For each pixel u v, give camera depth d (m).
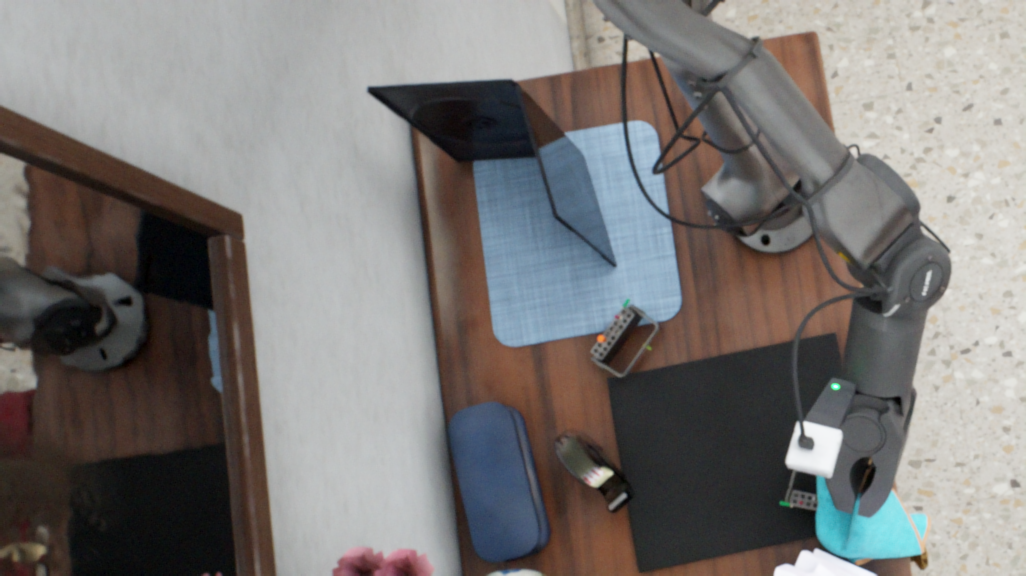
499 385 1.114
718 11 2.019
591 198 1.108
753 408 1.106
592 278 1.127
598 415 1.109
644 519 1.090
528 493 1.061
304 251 0.901
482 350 1.119
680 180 1.144
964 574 1.873
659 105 1.156
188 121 0.774
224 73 0.830
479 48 1.432
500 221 1.135
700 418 1.104
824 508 1.041
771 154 0.981
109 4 0.711
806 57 1.163
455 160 1.139
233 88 0.839
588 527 1.093
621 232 1.133
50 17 0.656
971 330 1.933
